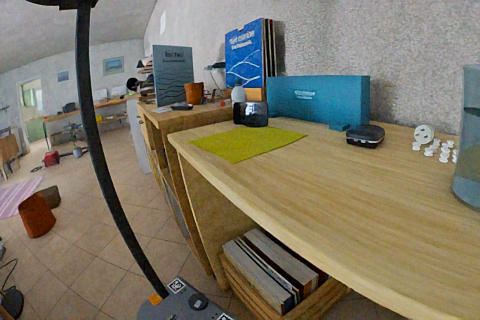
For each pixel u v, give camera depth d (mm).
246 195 239
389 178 253
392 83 521
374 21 504
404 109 512
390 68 513
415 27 423
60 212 1107
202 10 1320
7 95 2029
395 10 447
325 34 643
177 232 1154
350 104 484
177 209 900
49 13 1375
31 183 1459
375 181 250
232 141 447
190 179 603
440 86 419
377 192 225
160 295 541
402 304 96
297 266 574
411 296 94
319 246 156
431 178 238
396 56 490
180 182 621
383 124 532
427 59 427
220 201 689
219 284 750
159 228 1172
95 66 4026
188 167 593
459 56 359
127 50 4567
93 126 378
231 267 643
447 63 389
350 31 572
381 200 209
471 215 151
